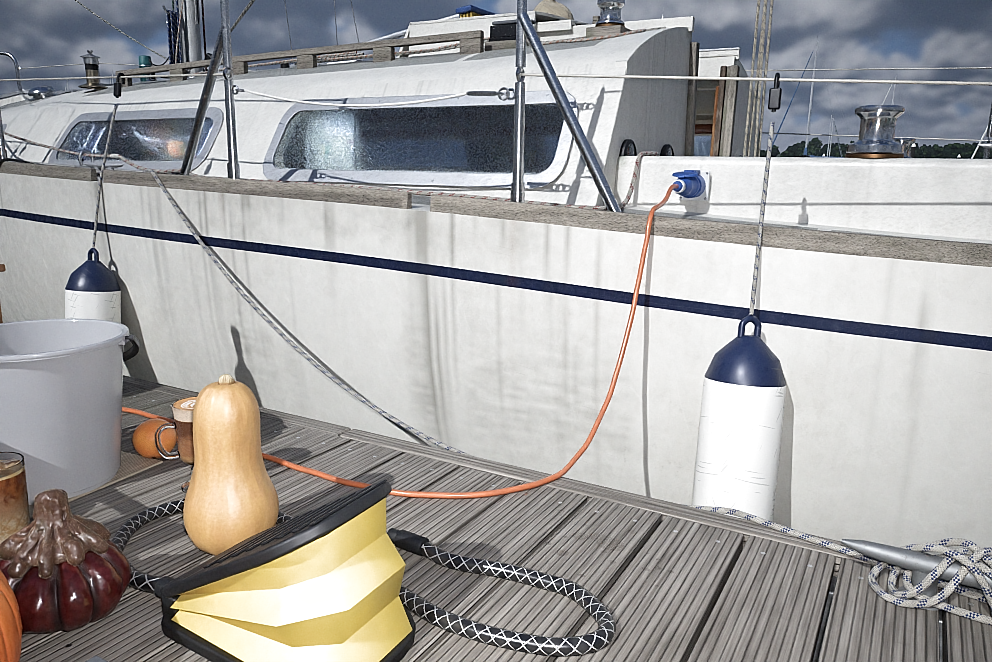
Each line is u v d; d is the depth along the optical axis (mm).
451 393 1802
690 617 906
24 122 3304
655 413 1587
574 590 927
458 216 1670
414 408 1871
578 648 822
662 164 1881
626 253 1526
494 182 1977
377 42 2592
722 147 2941
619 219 1522
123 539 1034
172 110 2730
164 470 1308
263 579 753
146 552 1035
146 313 2252
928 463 1405
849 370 1409
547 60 1589
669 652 839
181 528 1104
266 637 782
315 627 750
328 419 2038
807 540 1095
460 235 1677
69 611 819
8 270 2645
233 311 2056
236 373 2137
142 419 1566
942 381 1355
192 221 2050
